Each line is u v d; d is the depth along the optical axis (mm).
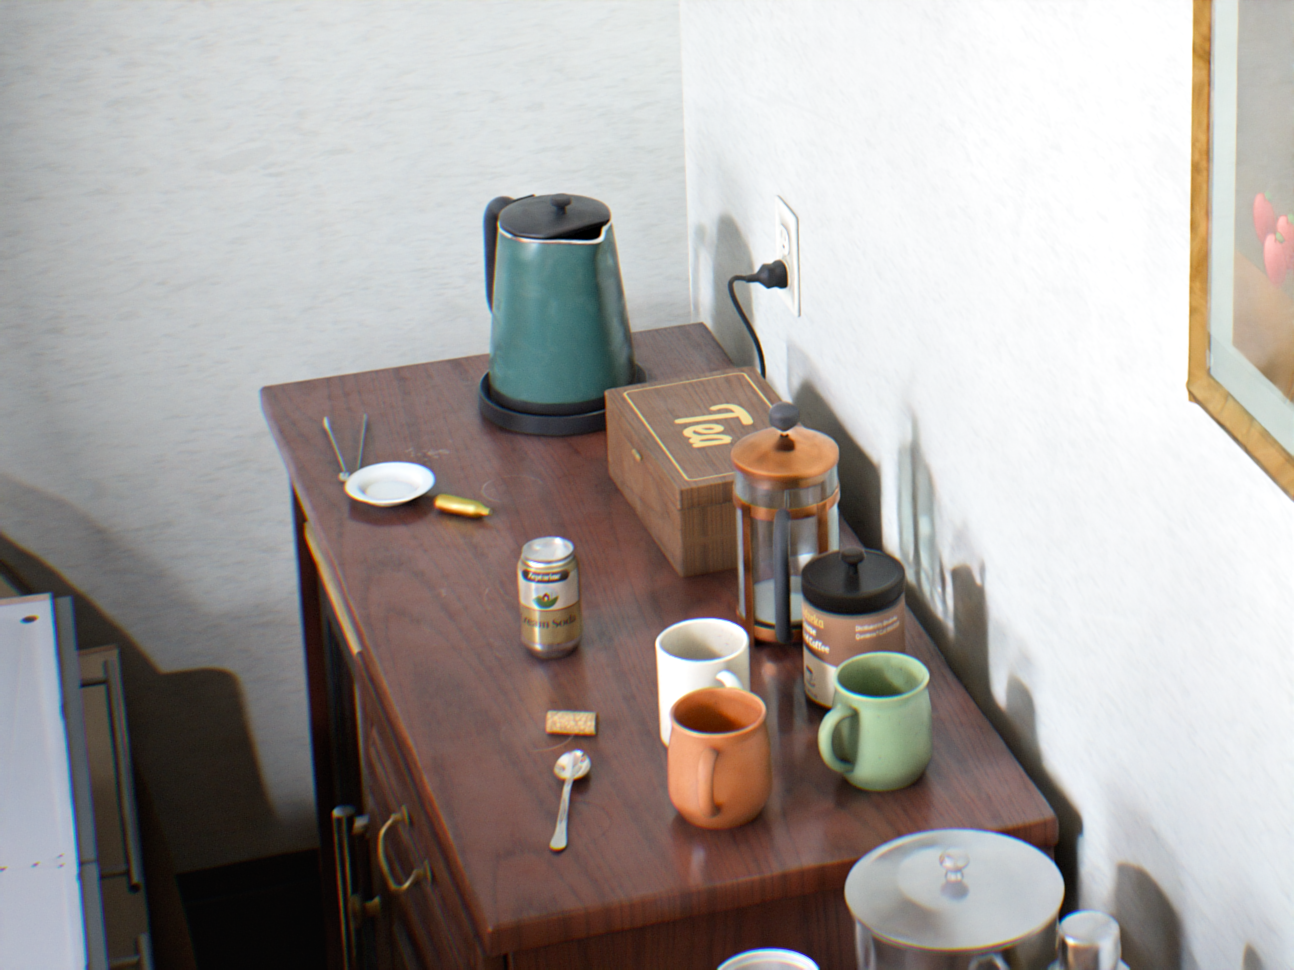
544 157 4245
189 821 4375
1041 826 3207
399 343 4261
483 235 4252
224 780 4372
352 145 4162
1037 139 3121
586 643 3504
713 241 4227
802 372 3932
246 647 4324
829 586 3344
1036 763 3338
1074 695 3212
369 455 3887
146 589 4258
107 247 4106
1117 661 3095
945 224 3392
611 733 3348
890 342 3607
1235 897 2902
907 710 3224
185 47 4059
